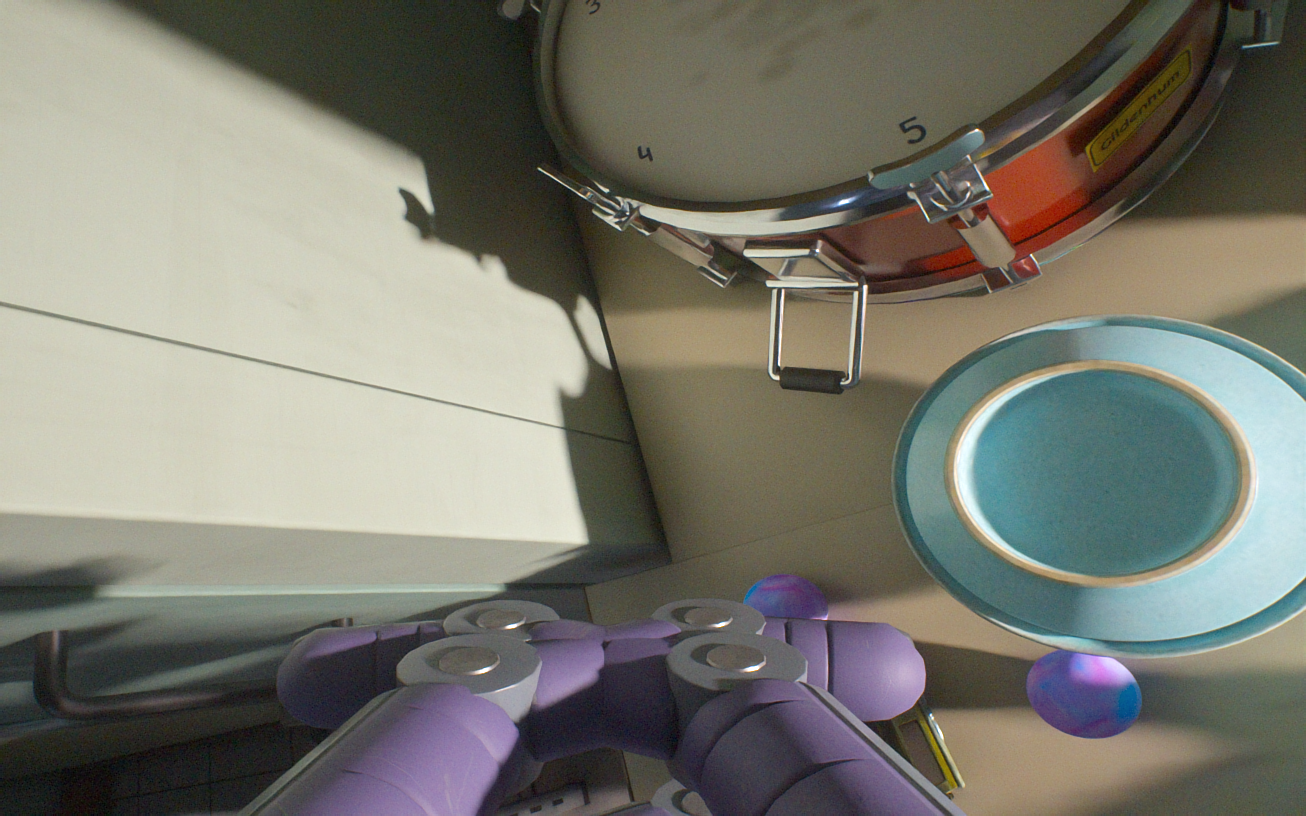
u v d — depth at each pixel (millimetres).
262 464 260
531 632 135
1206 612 250
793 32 315
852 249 338
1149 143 318
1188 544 244
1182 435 254
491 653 125
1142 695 298
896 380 378
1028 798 309
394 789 92
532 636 134
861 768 95
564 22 392
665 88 345
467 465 337
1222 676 287
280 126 342
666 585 417
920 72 281
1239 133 326
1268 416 251
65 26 278
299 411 282
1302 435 248
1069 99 257
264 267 299
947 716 331
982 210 288
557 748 121
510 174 485
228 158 310
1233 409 253
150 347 248
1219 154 328
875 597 359
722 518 410
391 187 385
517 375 395
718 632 134
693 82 337
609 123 358
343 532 277
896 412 375
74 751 1313
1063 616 270
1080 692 278
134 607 315
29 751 1099
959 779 318
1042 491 271
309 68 377
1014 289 351
